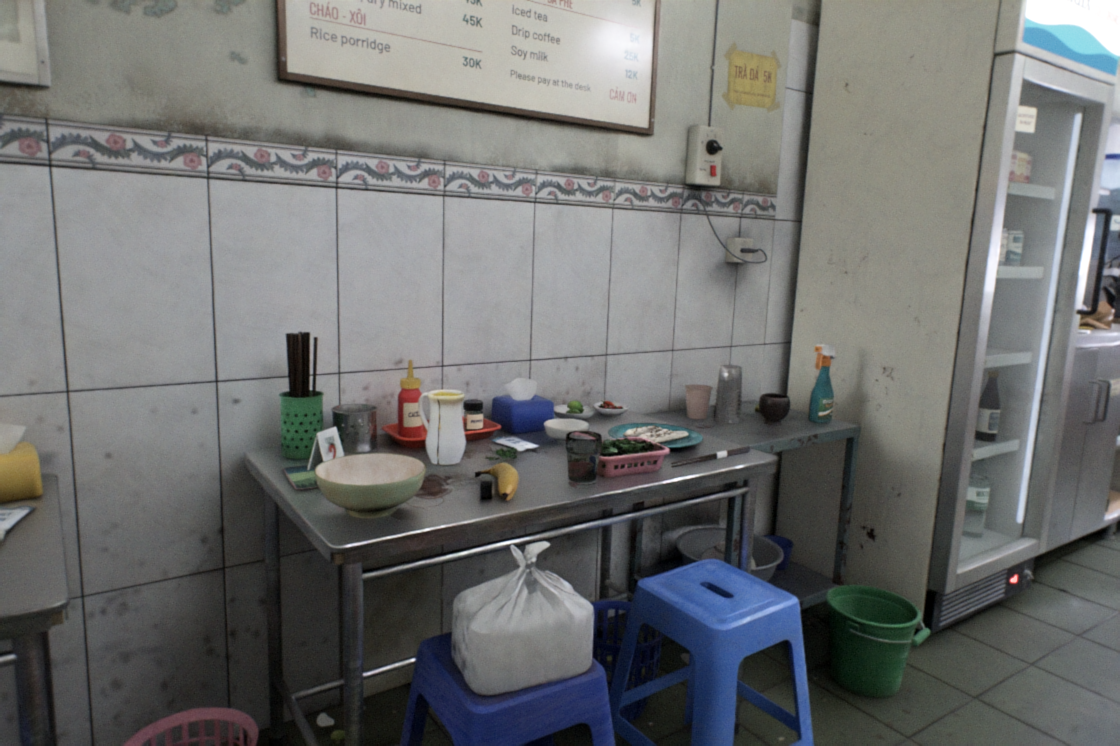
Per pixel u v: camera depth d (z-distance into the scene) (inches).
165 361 57.45
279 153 59.64
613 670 66.56
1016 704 74.43
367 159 63.67
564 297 77.62
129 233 54.81
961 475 80.28
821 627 88.17
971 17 76.22
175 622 60.87
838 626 75.34
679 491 57.42
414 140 65.88
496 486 53.66
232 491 61.77
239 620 63.76
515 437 67.39
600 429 71.44
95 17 51.74
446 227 68.90
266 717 66.46
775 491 102.64
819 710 72.16
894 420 85.91
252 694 65.42
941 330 80.76
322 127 61.31
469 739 42.12
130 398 56.51
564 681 45.12
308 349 59.01
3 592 35.81
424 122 66.14
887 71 83.89
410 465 50.48
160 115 54.77
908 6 81.48
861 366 88.91
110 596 57.88
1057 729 70.75
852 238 88.78
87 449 55.45
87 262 53.64
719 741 52.18
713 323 90.68
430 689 46.59
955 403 80.04
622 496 54.14
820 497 94.89
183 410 58.72
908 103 82.14
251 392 61.39
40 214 51.71
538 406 69.31
